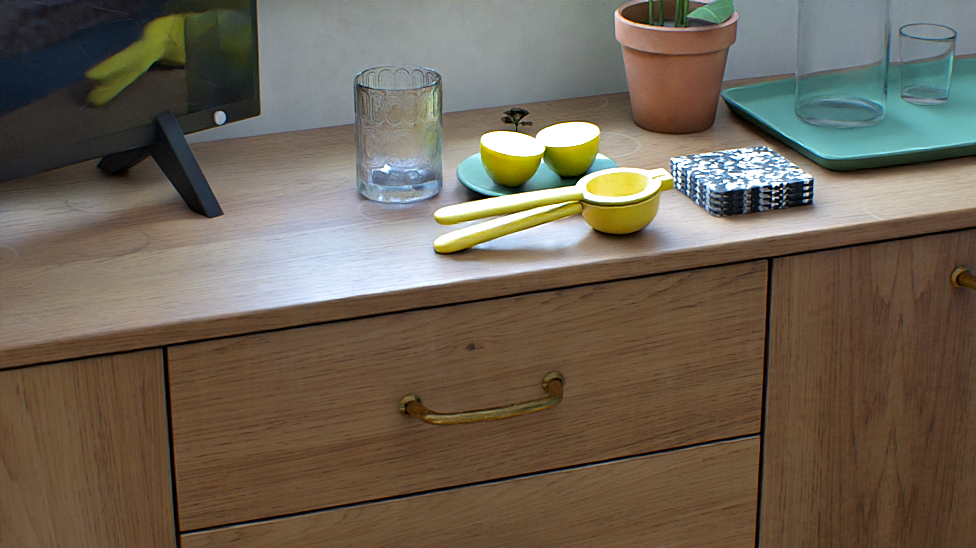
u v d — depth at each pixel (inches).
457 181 82.29
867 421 81.58
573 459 77.66
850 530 83.08
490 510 77.20
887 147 85.31
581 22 91.62
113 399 70.83
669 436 78.72
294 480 74.12
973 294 81.30
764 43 94.94
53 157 77.45
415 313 73.54
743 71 95.06
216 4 80.26
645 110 87.20
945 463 83.60
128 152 81.91
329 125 89.33
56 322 70.37
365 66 88.99
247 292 72.61
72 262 75.08
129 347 70.16
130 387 70.90
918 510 83.92
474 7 89.74
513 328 75.02
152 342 70.37
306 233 77.48
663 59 85.64
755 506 81.12
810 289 78.67
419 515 76.27
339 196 80.88
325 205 80.03
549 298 75.10
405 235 77.26
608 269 75.23
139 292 72.63
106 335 69.75
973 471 84.23
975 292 81.30
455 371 74.82
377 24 88.55
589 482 78.22
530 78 91.70
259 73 82.50
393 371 74.00
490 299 74.39
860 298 79.56
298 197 80.80
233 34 81.14
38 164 77.12
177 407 71.71
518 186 80.84
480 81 90.97
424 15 89.11
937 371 81.94
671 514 79.93
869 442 81.95
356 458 74.65
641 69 86.39
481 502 76.96
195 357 71.33
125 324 70.22
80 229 77.95
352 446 74.44
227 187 81.82
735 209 78.91
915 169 83.46
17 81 75.59
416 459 75.47
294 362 72.62
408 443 75.14
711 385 78.60
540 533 78.25
